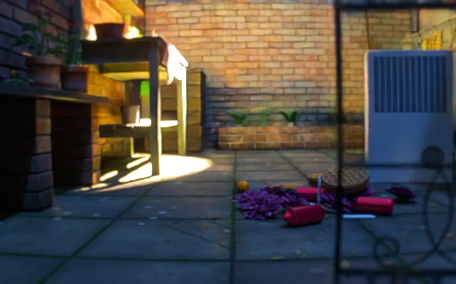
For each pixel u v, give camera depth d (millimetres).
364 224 1241
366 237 1108
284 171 2510
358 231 1170
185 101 3780
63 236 1135
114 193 1814
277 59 4368
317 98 4383
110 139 3154
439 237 1065
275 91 4384
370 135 2026
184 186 2003
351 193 1503
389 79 2002
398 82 1977
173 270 889
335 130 4098
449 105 1918
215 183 2087
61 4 2209
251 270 890
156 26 4362
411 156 1979
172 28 4361
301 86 4379
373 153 2027
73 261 929
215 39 4363
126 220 1332
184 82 3546
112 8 3171
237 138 4111
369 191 1456
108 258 963
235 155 3588
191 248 1045
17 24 1723
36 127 1402
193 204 1589
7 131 1402
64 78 1929
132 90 3855
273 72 4373
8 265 882
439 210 1378
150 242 1095
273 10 4345
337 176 508
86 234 1162
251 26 4355
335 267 513
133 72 2756
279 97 4390
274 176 2308
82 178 1994
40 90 1352
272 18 4346
